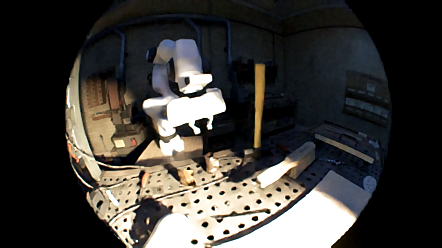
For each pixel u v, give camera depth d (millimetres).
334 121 1869
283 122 2490
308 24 1819
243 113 2666
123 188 258
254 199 280
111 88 1041
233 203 272
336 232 79
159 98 634
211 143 1949
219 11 1794
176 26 1583
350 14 627
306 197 234
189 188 321
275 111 3134
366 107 1121
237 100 1948
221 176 378
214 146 2008
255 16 2134
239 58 2072
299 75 2520
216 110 389
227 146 2017
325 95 1996
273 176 274
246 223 209
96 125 1300
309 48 2058
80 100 961
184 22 1615
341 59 1440
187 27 1671
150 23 1351
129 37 1257
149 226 165
